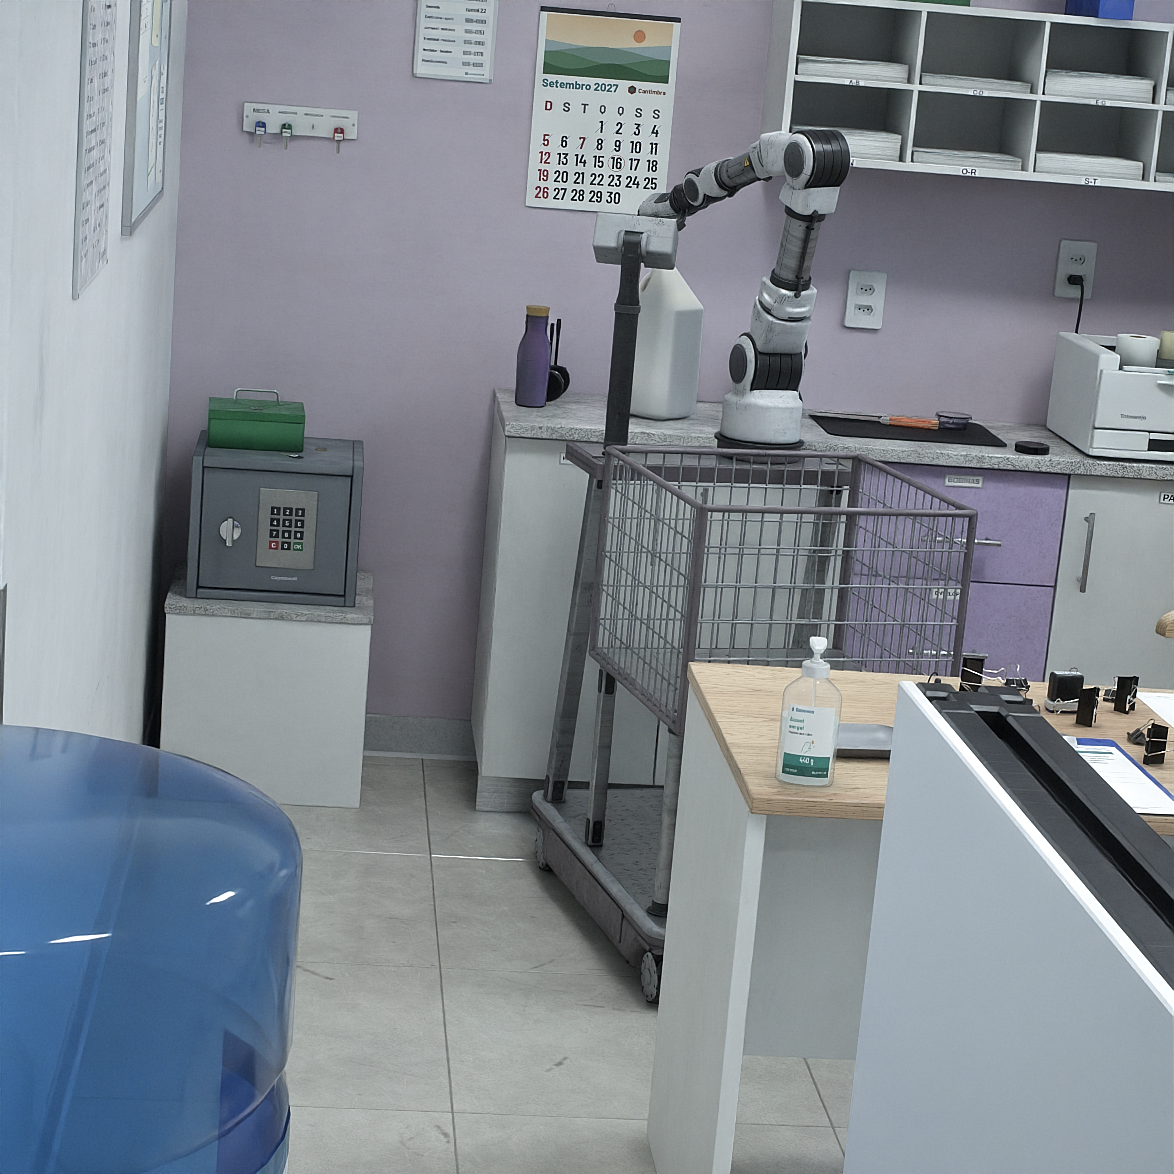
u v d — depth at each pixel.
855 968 3.629
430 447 5.702
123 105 4.046
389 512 5.728
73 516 3.634
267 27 5.463
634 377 5.417
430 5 5.474
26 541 3.070
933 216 5.680
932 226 5.685
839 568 5.400
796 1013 3.637
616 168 5.591
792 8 5.292
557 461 5.295
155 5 4.408
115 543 4.412
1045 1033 0.777
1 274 2.781
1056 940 0.771
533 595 5.357
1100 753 3.567
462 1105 4.071
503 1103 4.091
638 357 5.406
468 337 5.653
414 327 5.638
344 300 5.611
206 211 5.541
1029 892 0.801
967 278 5.719
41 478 3.192
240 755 5.412
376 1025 4.352
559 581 5.355
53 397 3.275
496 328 5.654
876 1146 0.975
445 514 5.740
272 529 5.362
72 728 3.816
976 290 5.727
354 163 5.545
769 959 3.614
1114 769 3.495
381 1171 3.825
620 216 4.823
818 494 5.359
